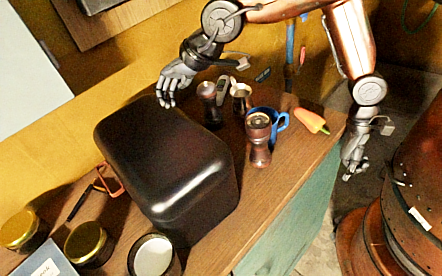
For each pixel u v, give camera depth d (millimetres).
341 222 1035
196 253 516
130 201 635
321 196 832
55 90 450
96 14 561
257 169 629
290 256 902
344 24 489
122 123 572
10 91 404
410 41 1871
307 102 760
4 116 413
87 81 626
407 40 1881
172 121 543
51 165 651
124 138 535
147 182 443
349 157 605
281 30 1119
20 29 381
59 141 639
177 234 477
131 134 540
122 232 580
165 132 524
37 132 594
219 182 467
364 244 778
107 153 528
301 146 652
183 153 474
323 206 946
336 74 1846
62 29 542
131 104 618
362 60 506
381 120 1675
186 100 881
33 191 646
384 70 2016
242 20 372
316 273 1145
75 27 543
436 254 500
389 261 700
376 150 1525
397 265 691
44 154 627
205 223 512
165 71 498
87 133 684
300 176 592
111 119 591
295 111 671
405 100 1756
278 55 1187
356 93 532
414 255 561
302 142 660
